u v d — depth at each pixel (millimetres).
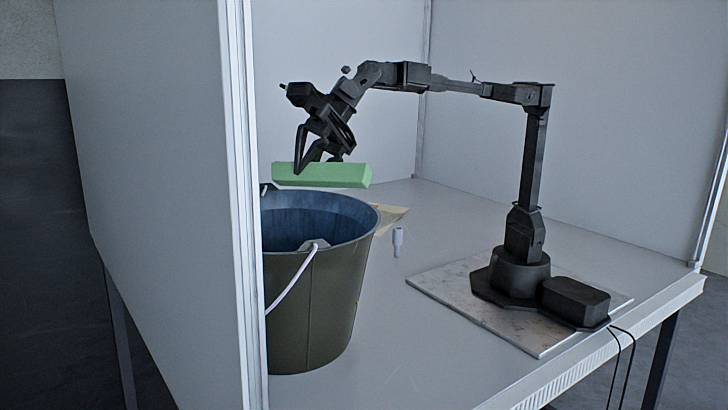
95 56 775
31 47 1268
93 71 815
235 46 350
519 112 1587
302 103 829
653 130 1266
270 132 1568
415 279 1080
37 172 1349
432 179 1973
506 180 1674
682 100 1200
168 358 696
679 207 1246
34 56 1277
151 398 1747
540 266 976
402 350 836
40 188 1363
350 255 715
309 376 761
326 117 725
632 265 1217
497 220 1524
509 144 1640
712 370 2233
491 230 1433
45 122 1330
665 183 1263
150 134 559
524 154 973
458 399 720
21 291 1400
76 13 862
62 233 1428
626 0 1267
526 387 756
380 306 979
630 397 2035
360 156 1825
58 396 1542
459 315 955
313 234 947
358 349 834
